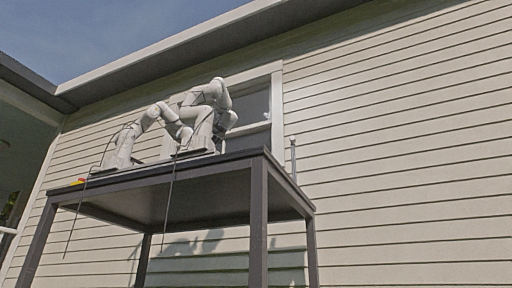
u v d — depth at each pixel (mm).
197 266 2017
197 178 1133
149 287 2121
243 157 1066
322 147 1997
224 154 1097
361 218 1691
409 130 1789
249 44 2807
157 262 2181
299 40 2534
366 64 2132
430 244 1496
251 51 2760
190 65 3065
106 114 3389
